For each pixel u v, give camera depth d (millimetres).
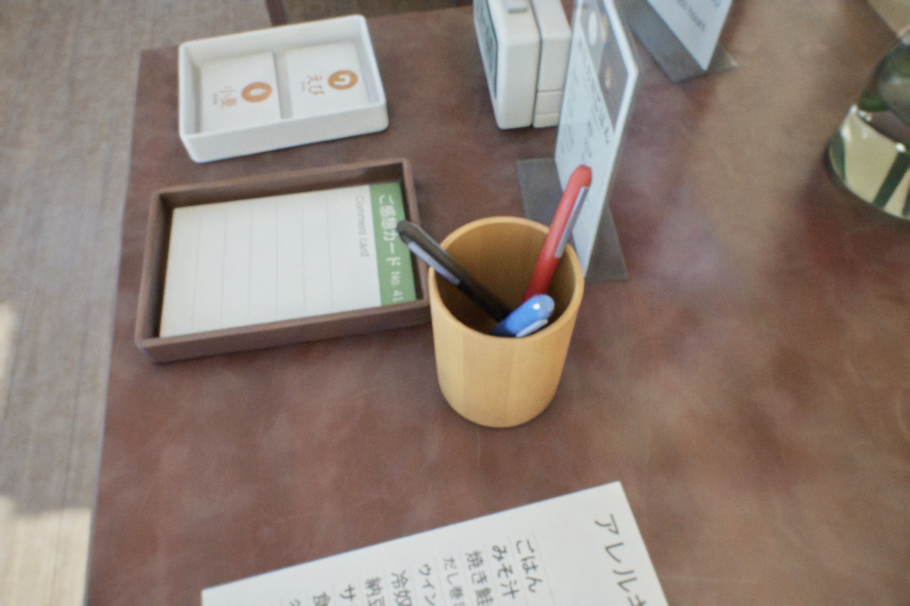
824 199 431
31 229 1720
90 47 2122
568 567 311
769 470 336
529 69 426
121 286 403
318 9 2210
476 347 278
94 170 1830
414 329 384
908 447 341
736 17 535
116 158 1853
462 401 335
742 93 487
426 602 304
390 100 489
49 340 1540
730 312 386
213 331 360
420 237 267
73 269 1649
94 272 1643
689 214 426
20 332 1553
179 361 375
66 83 2029
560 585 307
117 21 2193
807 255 407
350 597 306
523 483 334
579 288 282
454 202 435
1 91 2014
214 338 360
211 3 2238
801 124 468
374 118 459
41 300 1601
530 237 309
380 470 339
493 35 430
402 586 308
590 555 314
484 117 478
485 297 308
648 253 410
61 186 1800
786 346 374
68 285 1623
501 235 312
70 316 1574
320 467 340
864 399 355
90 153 1866
